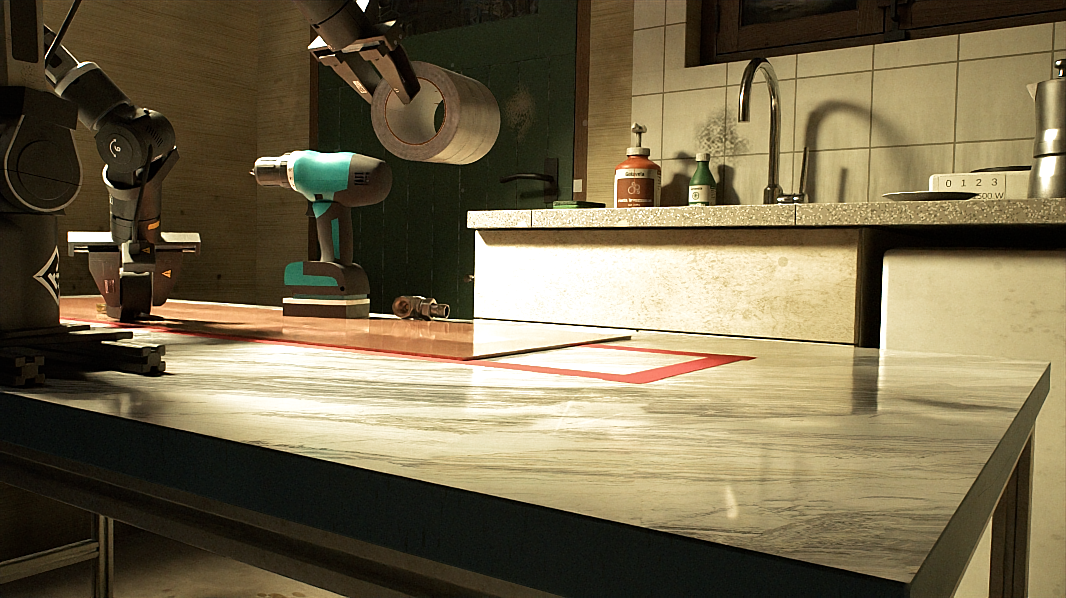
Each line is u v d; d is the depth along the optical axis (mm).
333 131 2564
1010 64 1535
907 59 1633
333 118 2563
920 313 1110
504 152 2198
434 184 2338
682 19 1898
